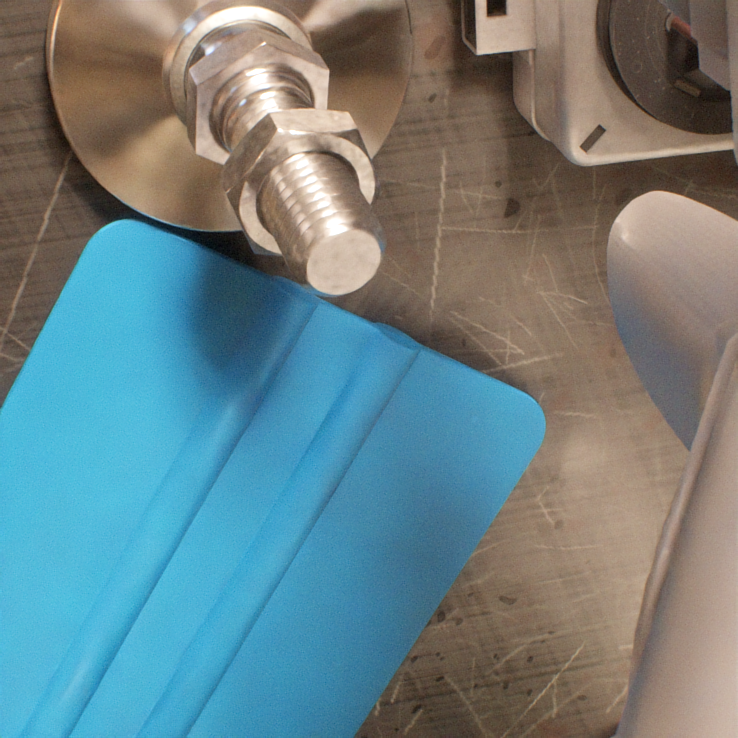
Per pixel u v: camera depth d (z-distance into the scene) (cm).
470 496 30.2
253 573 29.6
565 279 29.5
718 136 26.2
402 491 29.9
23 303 27.7
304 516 29.3
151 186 26.3
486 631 32.1
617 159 26.1
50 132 26.7
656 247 20.7
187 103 24.8
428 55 27.4
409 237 28.6
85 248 27.0
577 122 25.7
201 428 28.4
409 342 28.7
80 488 28.6
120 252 27.1
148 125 25.7
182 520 28.9
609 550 32.0
